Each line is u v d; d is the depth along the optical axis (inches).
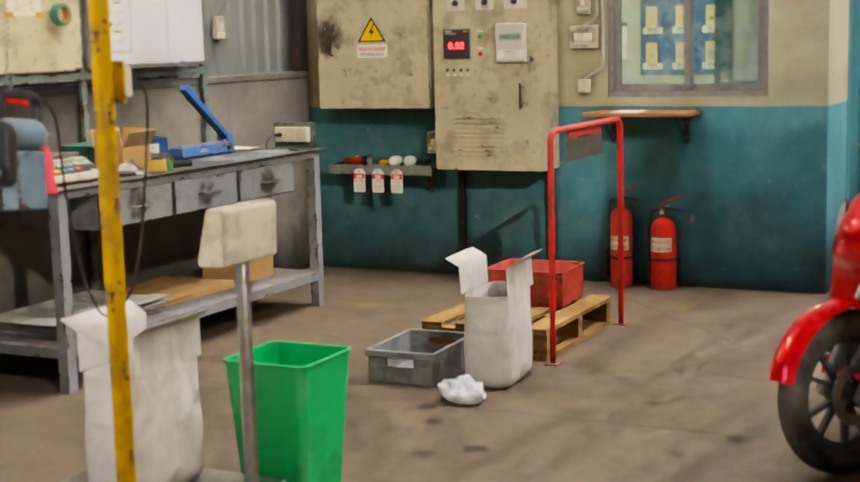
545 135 294.13
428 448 182.06
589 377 217.53
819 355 162.66
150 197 231.20
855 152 327.73
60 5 244.46
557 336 247.71
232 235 140.85
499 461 175.72
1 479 173.56
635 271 297.72
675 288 291.15
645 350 235.04
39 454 183.83
